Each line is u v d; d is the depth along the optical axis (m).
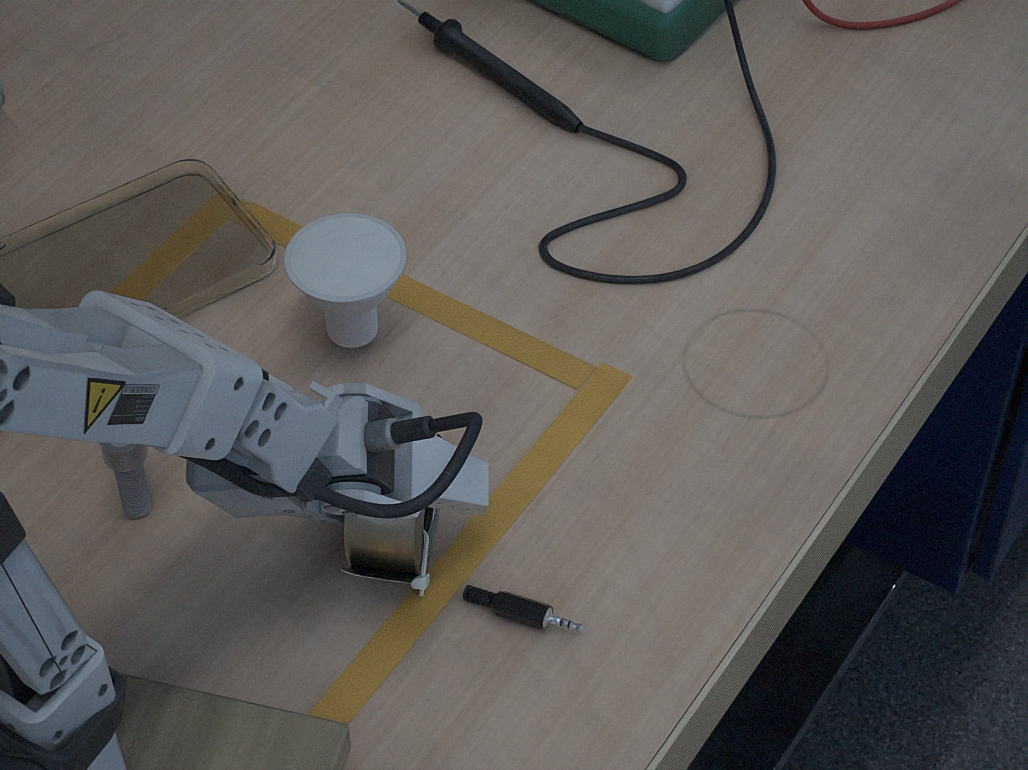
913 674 1.821
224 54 1.021
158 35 1.031
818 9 1.024
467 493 0.774
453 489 0.767
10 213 0.948
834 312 0.905
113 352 0.601
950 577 1.481
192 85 1.006
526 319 0.903
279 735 0.747
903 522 1.471
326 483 0.702
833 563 1.654
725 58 1.017
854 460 0.850
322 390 0.694
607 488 0.841
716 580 0.811
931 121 0.986
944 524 1.446
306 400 0.684
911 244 0.932
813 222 0.942
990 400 1.338
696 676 0.782
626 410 0.869
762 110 0.985
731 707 1.566
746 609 0.802
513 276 0.920
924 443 1.402
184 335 0.626
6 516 0.556
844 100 0.996
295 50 1.023
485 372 0.883
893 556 1.503
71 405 0.562
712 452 0.854
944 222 0.941
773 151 0.968
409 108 0.994
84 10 1.044
